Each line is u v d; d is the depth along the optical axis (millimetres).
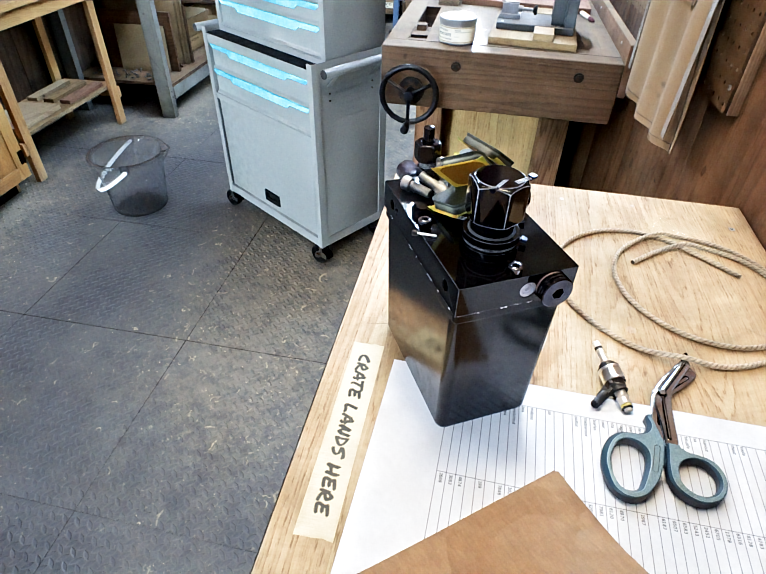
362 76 1762
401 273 456
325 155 1798
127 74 3116
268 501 1323
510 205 342
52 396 1551
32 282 1946
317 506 396
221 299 1899
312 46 1642
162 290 1929
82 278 1970
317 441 440
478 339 380
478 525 386
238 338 1754
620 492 400
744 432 455
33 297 1882
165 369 1643
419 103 1399
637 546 378
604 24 1533
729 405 478
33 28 2795
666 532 386
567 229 694
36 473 1360
